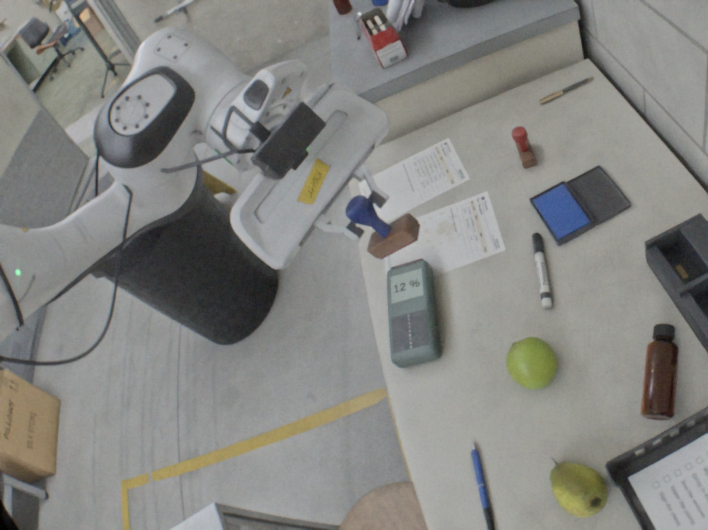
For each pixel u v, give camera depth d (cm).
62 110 352.2
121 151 31.5
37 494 93.1
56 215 210.9
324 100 46.5
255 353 149.6
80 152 255.8
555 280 73.8
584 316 69.1
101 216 35.8
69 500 100.6
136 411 132.3
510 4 106.3
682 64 74.3
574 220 79.4
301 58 290.8
